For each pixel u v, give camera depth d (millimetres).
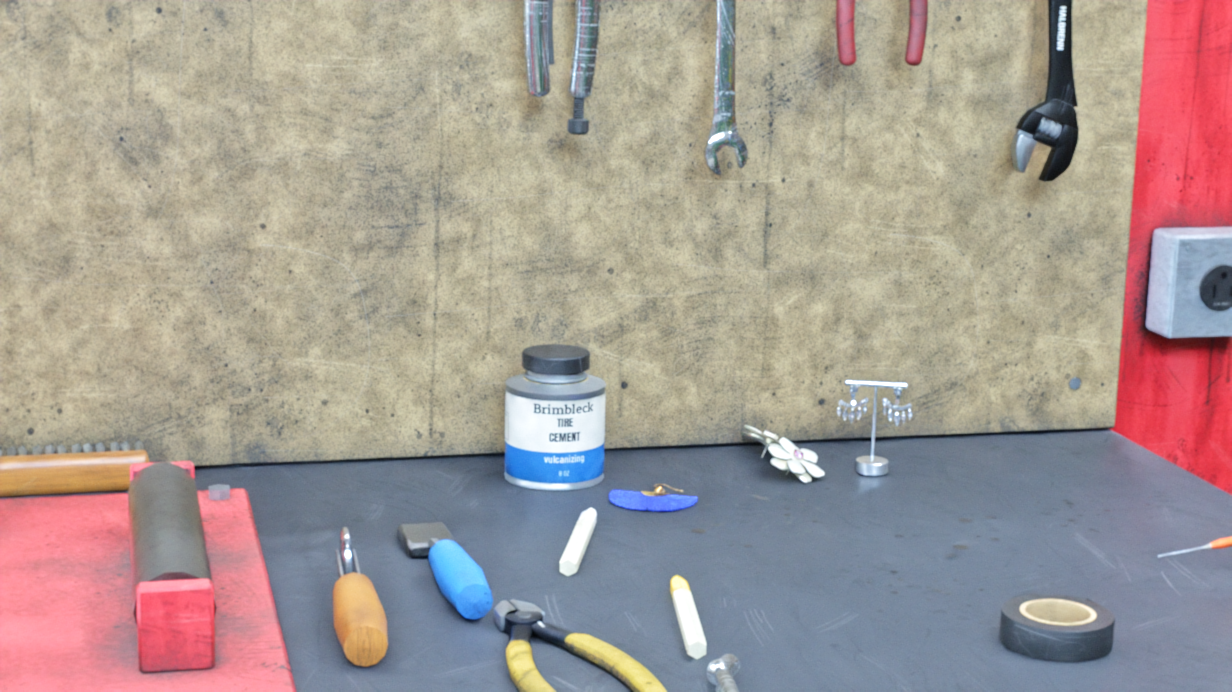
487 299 1545
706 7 1537
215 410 1513
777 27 1554
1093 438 1673
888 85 1585
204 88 1462
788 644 1195
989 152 1617
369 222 1511
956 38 1590
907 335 1634
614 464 1562
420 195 1516
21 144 1440
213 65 1460
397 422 1549
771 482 1524
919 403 1649
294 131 1484
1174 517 1462
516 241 1541
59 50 1433
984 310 1645
